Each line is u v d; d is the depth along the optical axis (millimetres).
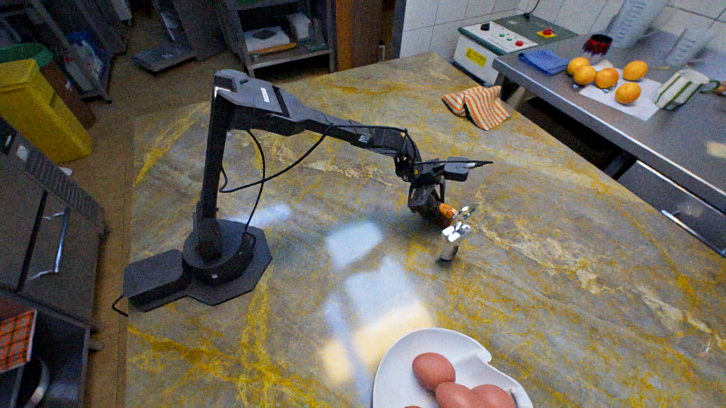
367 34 2559
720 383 521
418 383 515
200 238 525
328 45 2527
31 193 1156
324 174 857
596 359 547
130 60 3069
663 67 1117
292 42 2633
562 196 800
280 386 521
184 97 2611
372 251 694
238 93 379
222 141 426
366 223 745
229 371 536
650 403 503
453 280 647
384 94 1132
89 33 2776
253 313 603
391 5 3944
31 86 1710
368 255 687
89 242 1394
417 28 1534
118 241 1659
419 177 636
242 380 527
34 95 1733
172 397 511
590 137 1223
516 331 579
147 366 542
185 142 953
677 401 505
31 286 1009
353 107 1077
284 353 555
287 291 632
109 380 1227
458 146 935
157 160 898
